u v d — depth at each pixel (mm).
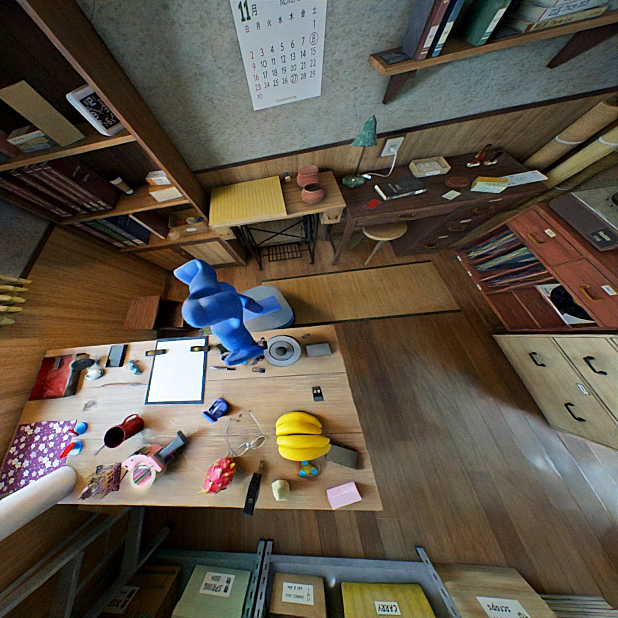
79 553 706
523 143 953
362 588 782
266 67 608
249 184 1009
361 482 504
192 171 951
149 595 810
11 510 482
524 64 655
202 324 269
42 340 841
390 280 1449
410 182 926
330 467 527
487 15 483
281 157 917
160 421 644
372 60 594
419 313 1314
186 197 862
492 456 969
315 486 515
